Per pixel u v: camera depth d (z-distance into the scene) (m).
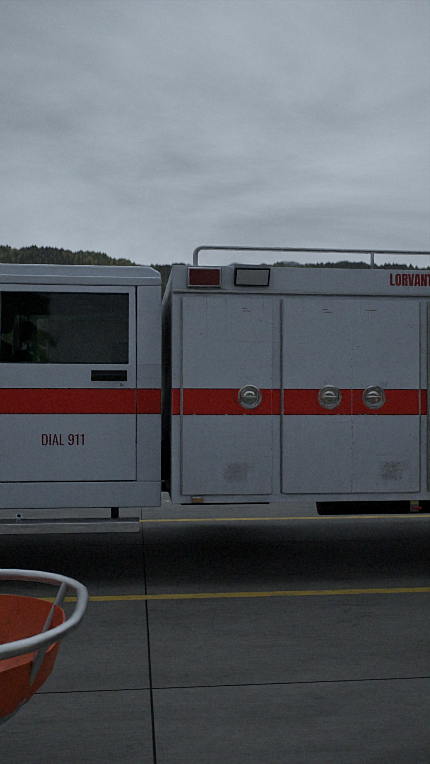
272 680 3.213
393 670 3.333
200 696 3.041
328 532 6.653
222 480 4.718
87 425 4.845
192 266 4.728
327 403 4.813
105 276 4.926
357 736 2.689
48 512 7.726
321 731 2.728
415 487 4.857
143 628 3.919
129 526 4.709
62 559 5.542
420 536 6.477
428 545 6.092
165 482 5.680
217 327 4.727
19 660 1.597
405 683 3.183
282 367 4.768
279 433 4.777
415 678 3.240
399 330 4.859
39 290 4.871
